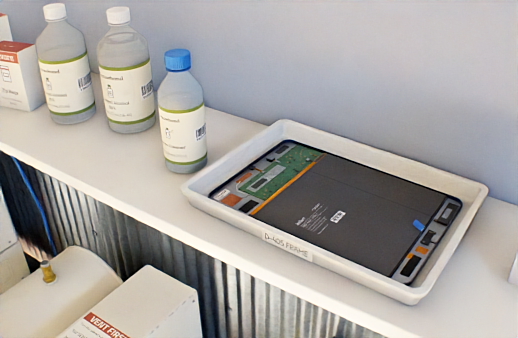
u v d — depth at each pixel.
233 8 0.714
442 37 0.571
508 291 0.487
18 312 0.878
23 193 1.320
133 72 0.702
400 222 0.564
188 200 0.601
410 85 0.620
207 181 0.623
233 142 0.729
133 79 0.707
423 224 0.561
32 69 0.800
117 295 0.876
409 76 0.615
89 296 0.945
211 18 0.744
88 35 0.918
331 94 0.689
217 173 0.635
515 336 0.440
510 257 0.527
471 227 0.570
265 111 0.766
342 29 0.637
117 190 0.632
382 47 0.618
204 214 0.593
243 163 0.672
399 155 0.672
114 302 0.863
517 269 0.484
